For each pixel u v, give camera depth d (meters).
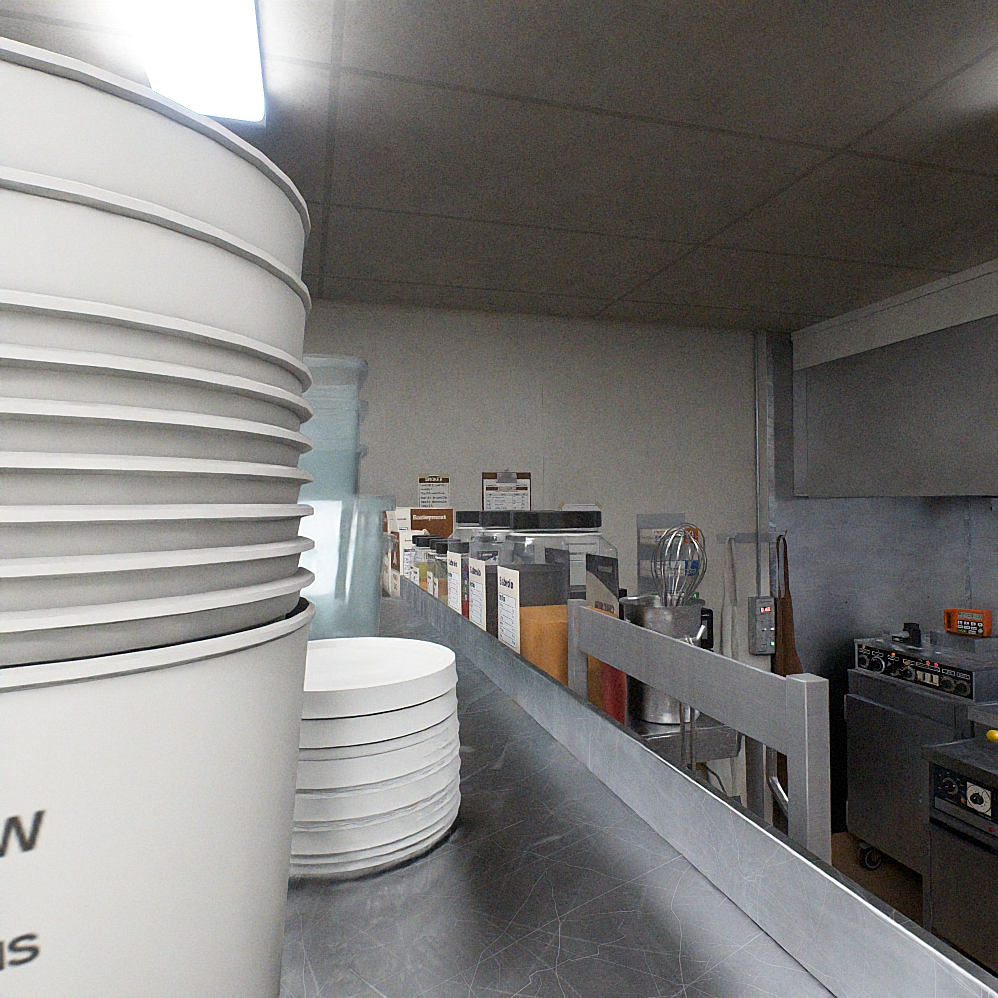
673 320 3.152
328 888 0.207
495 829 0.243
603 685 0.671
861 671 3.319
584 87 1.386
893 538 3.586
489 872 0.214
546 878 0.211
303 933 0.185
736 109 1.471
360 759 0.218
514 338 2.999
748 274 2.532
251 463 0.111
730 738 0.804
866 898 0.151
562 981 0.165
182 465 0.099
